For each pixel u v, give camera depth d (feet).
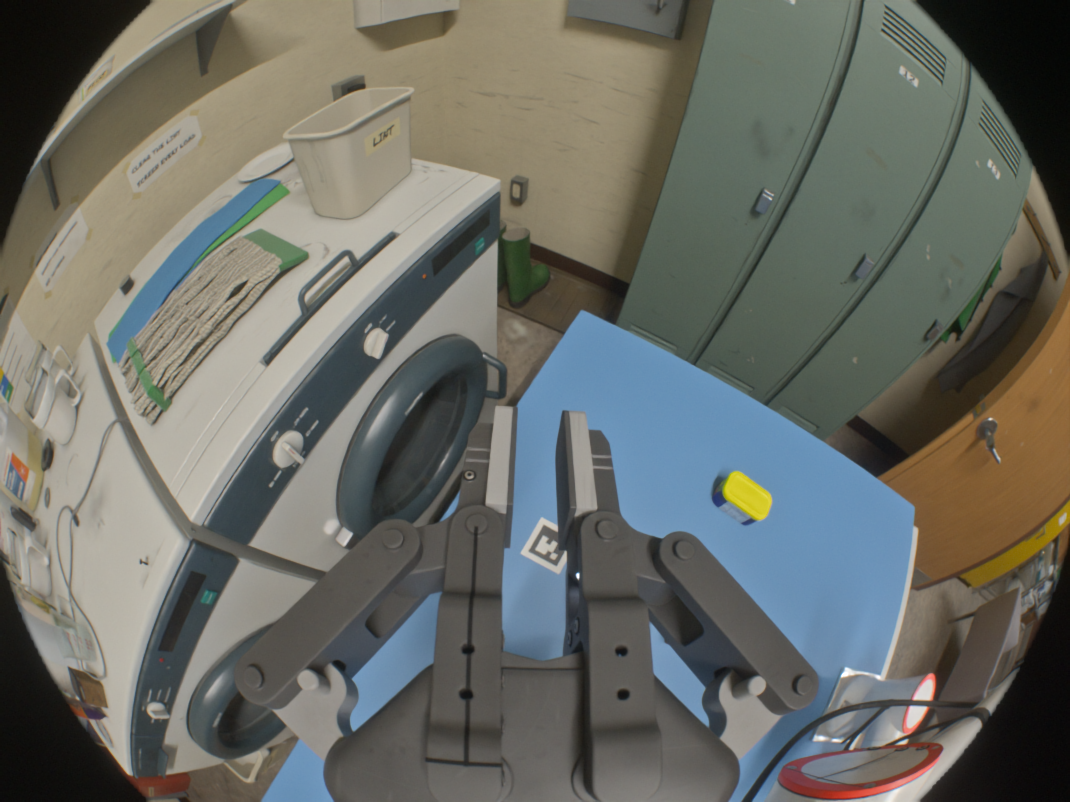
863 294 2.521
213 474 1.128
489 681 0.190
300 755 1.158
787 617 1.714
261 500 1.418
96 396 1.188
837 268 2.488
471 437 0.379
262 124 2.415
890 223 1.859
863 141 1.547
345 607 0.226
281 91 2.327
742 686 0.202
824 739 1.217
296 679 0.180
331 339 1.486
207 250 1.672
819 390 3.529
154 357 1.205
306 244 1.720
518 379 5.241
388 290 1.694
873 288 2.364
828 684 1.459
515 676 0.210
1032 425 0.990
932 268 1.792
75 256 1.137
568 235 5.646
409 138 1.845
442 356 2.287
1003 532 1.648
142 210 1.706
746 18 1.323
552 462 2.109
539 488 2.036
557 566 1.848
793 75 1.512
